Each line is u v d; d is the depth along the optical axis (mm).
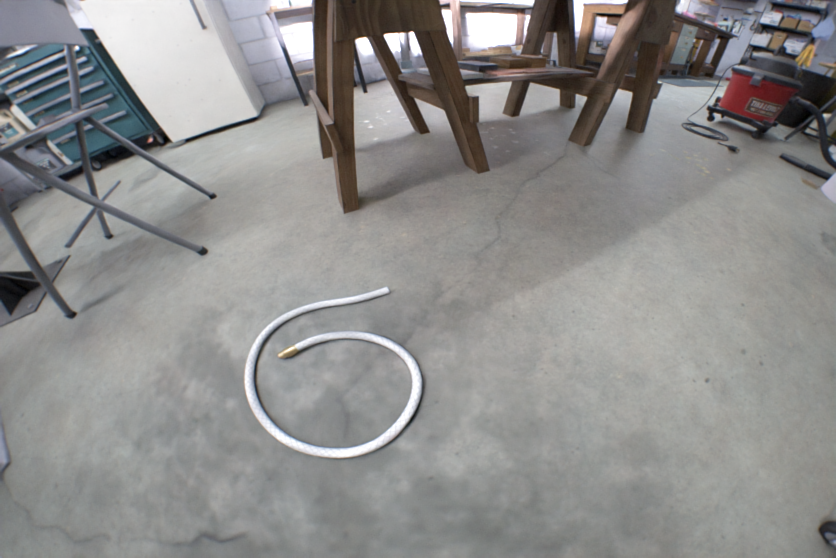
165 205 751
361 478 239
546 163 823
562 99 1301
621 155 870
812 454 178
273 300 458
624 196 679
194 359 351
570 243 553
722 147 970
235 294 466
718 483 190
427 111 1291
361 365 367
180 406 284
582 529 180
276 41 1532
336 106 452
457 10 1551
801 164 830
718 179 751
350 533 181
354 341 399
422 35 442
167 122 1152
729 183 732
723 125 1234
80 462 168
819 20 1877
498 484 234
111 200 832
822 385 250
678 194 683
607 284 467
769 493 159
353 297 451
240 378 335
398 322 427
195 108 1194
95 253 562
